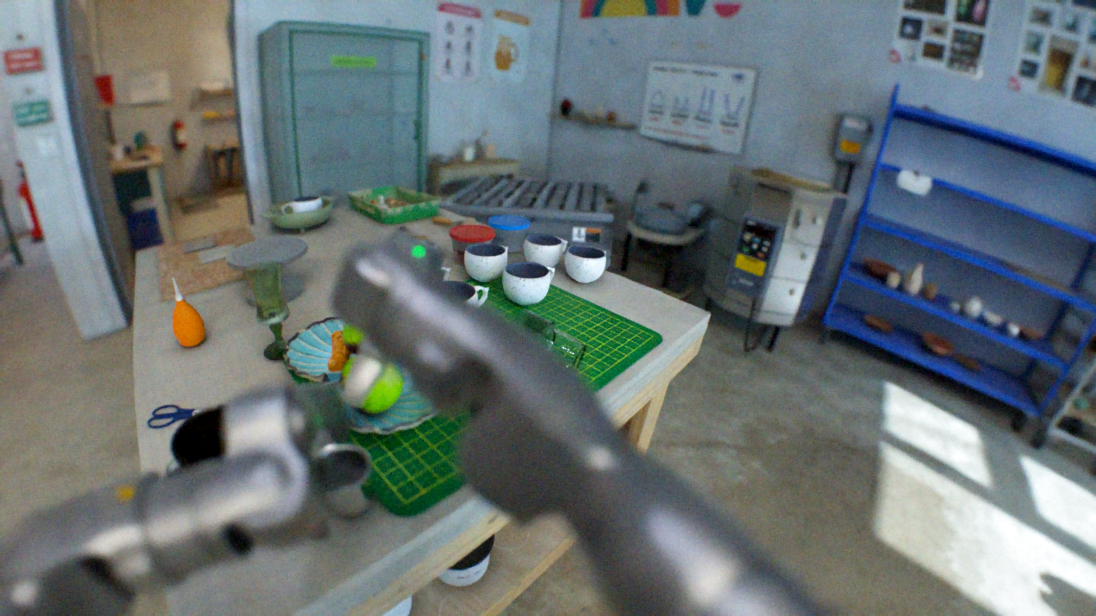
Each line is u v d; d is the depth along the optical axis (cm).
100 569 13.4
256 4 190.6
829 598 103.2
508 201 209.7
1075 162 123.3
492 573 91.2
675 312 91.3
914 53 195.5
